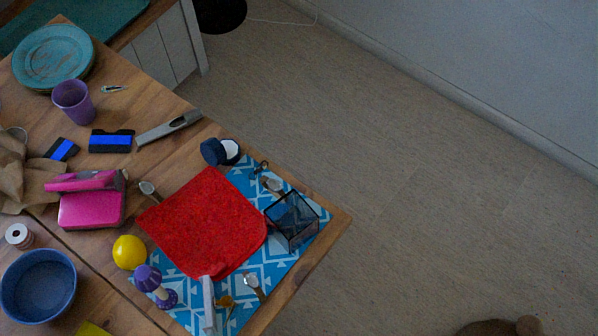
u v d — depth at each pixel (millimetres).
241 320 1070
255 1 2438
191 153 1241
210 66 2285
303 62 2286
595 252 1902
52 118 1288
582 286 1851
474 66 1993
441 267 1889
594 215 1963
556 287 1851
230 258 1122
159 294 1032
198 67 2203
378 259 1905
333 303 1840
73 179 1116
